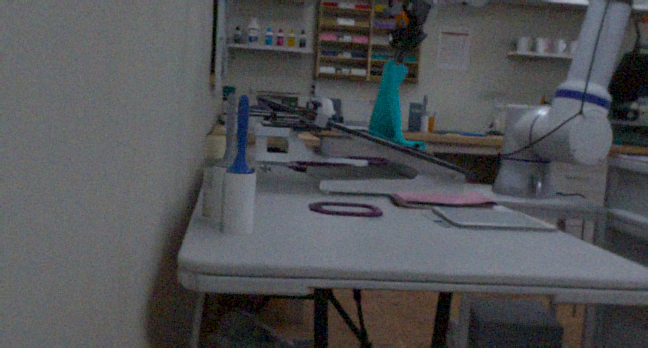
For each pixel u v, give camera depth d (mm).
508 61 4852
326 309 1246
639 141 4368
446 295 1263
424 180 1797
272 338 2447
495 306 2377
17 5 361
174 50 1258
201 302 2987
